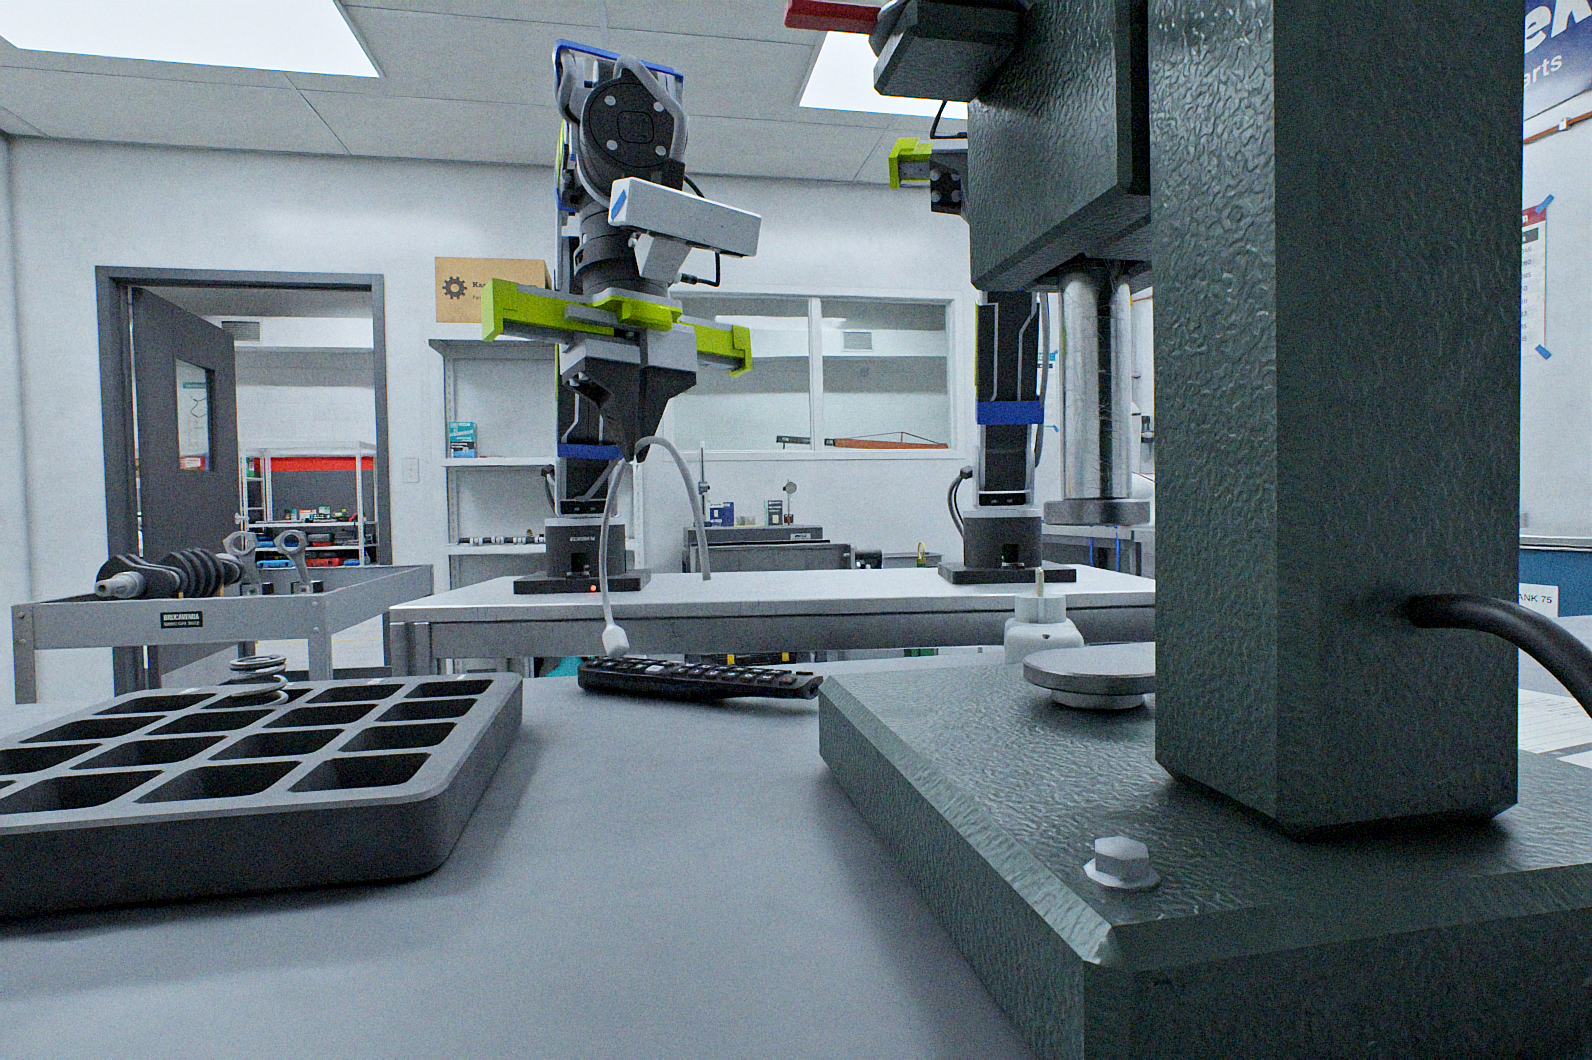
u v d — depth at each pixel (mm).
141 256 3681
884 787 292
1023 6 300
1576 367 2208
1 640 3458
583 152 484
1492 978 169
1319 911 166
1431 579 194
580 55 3019
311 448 9687
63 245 3623
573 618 824
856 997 212
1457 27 192
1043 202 290
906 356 10728
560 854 304
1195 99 217
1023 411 923
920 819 253
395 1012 208
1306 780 191
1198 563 221
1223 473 210
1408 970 165
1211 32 210
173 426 4077
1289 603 192
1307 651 190
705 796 363
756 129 3658
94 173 3639
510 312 490
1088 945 160
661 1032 199
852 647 834
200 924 255
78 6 2653
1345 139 187
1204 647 219
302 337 9334
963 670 405
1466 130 193
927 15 291
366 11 2717
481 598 883
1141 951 156
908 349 10682
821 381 4333
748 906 262
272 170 3773
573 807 352
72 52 2909
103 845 262
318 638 1657
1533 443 2318
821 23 309
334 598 1721
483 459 3529
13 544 3536
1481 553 197
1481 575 197
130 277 3664
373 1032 200
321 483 9785
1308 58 186
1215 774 215
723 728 474
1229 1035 158
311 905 266
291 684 463
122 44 2866
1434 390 193
